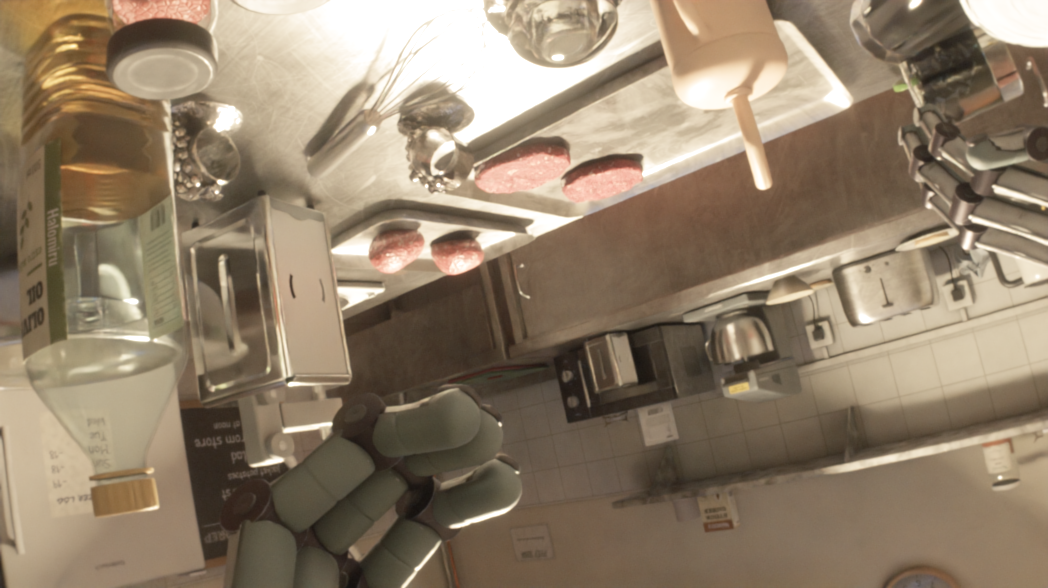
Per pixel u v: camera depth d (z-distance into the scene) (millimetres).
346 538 171
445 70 522
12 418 1668
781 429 2540
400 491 178
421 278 1126
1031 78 1584
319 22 425
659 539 2832
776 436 2551
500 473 177
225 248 652
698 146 795
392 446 160
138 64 256
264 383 614
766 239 2027
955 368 2177
